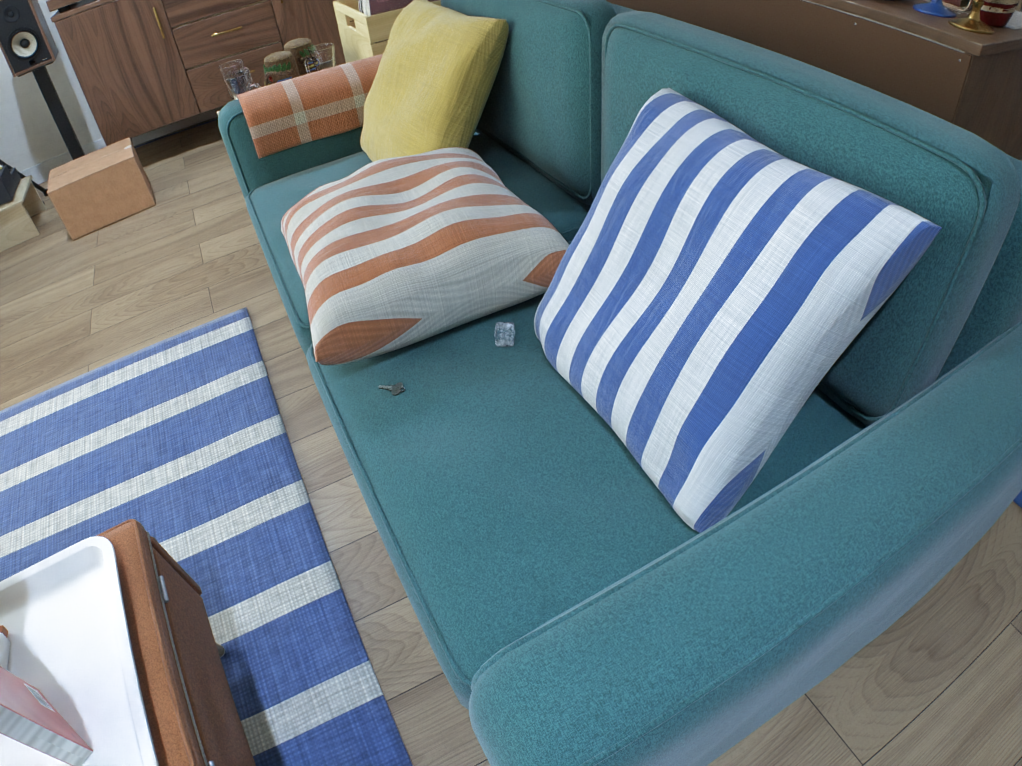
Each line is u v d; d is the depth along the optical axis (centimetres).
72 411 150.4
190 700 66.9
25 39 211.7
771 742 85.3
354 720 92.6
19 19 204.3
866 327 64.8
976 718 82.1
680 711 39.5
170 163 267.3
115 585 70.0
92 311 185.0
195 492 128.6
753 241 56.1
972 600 96.1
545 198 121.5
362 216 88.1
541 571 65.1
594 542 67.0
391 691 96.7
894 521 46.4
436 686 96.9
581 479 72.9
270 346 162.7
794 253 52.7
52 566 72.7
